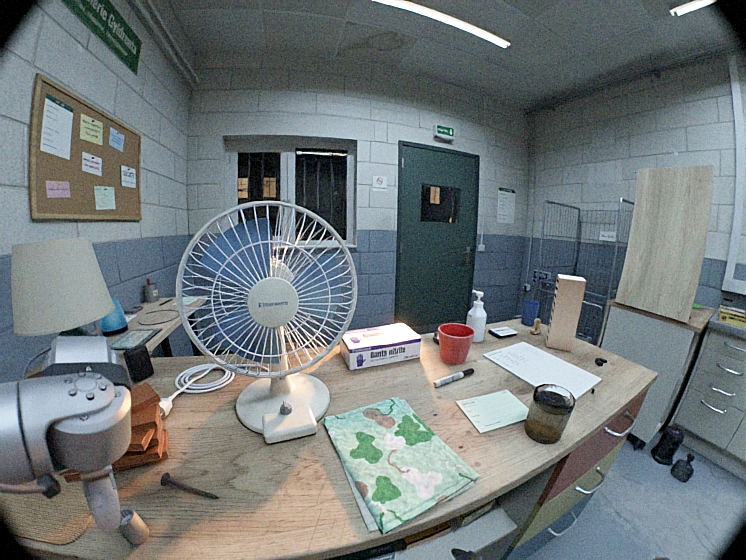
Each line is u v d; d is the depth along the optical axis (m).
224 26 1.297
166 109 1.276
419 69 2.051
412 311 2.688
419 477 0.338
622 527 0.675
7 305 0.373
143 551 0.173
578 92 1.805
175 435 0.379
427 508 0.284
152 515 0.223
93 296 0.393
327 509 0.290
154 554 0.175
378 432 0.437
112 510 0.113
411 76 2.134
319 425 0.462
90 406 0.094
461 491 0.314
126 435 0.116
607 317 1.372
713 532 0.433
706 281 1.153
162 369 0.587
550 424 0.374
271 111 1.858
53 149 0.497
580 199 2.204
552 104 2.148
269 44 1.604
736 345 0.741
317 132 2.017
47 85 0.398
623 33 1.008
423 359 0.736
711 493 0.602
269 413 0.446
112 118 0.774
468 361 0.717
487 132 2.518
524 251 3.033
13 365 0.370
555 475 0.435
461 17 1.307
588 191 2.102
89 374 0.108
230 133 1.796
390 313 2.615
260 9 1.204
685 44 0.816
